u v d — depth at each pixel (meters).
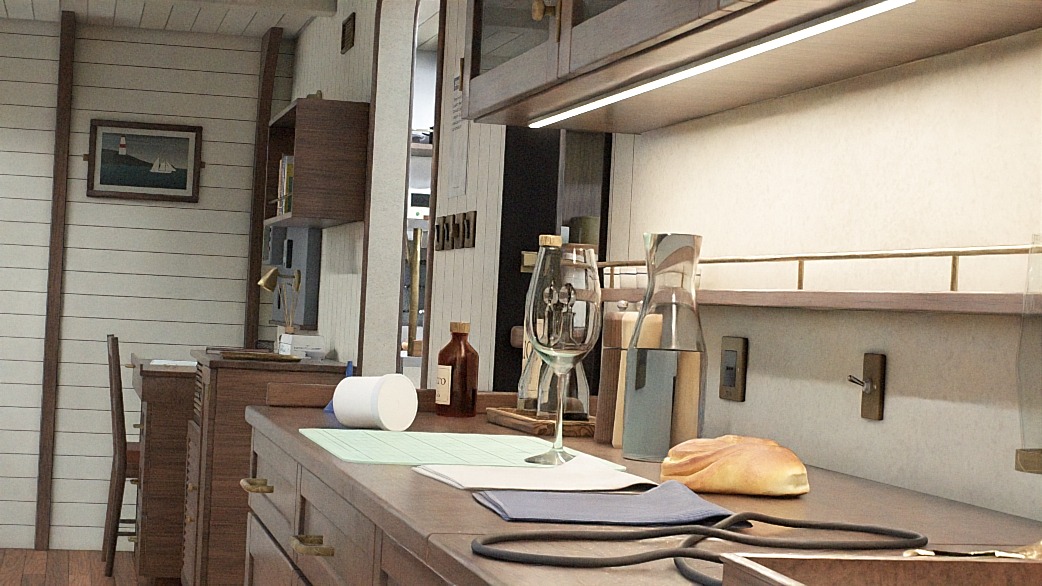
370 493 1.668
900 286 2.013
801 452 2.261
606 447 2.356
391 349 5.765
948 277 1.903
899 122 2.036
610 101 2.448
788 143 2.354
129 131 7.979
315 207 5.822
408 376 5.776
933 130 1.953
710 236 2.627
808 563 1.038
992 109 1.828
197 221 8.085
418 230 5.798
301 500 2.236
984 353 1.819
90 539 7.894
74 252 7.978
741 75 2.189
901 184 2.024
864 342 2.098
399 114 5.766
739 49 1.939
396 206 5.766
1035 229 1.734
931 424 1.924
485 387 4.039
